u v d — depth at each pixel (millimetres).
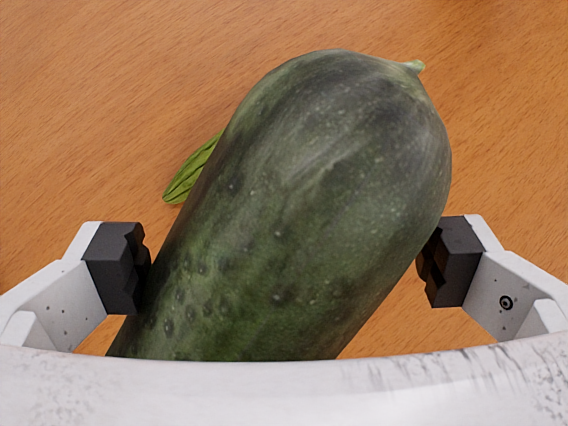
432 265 93
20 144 290
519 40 294
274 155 70
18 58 316
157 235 264
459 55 291
